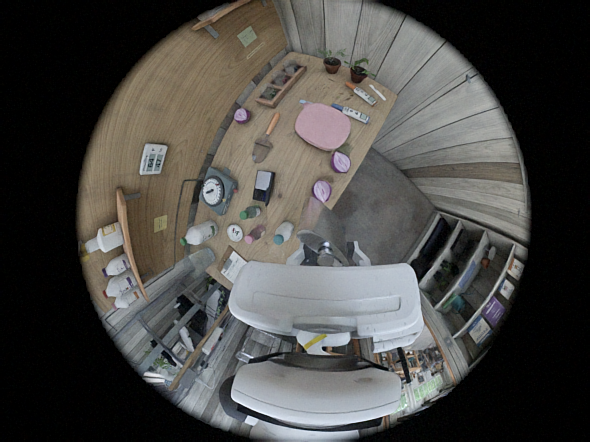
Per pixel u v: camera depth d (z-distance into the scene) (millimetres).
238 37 138
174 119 230
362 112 422
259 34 170
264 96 436
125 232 155
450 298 548
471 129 184
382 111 405
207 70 189
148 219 309
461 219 748
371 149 1211
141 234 284
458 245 772
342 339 434
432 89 209
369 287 111
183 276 726
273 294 119
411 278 105
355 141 458
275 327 84
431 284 943
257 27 129
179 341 720
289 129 477
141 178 219
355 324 85
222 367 996
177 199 445
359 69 318
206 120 361
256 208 517
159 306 458
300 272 136
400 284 104
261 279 132
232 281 684
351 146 465
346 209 1388
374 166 1249
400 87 334
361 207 1363
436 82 162
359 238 1439
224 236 622
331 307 104
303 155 496
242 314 93
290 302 112
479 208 446
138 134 134
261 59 308
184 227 571
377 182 1282
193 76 168
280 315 96
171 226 465
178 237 545
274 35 209
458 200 676
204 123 362
